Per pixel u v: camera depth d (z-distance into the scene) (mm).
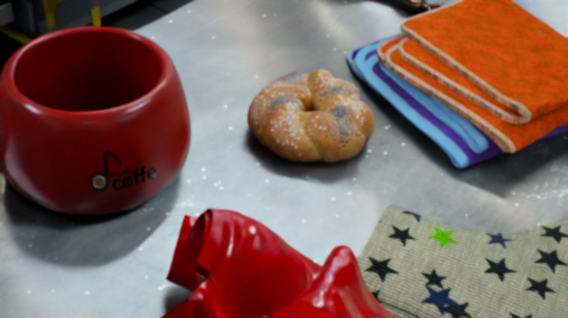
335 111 571
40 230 502
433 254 501
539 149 601
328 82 598
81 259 486
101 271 480
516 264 500
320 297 359
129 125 476
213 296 380
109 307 459
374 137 598
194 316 382
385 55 635
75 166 476
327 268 383
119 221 513
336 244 510
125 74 563
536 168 583
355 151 563
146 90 564
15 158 488
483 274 491
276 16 723
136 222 513
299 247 506
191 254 453
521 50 638
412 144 595
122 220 513
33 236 497
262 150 577
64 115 467
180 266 455
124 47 545
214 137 585
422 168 574
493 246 510
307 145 557
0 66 2240
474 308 470
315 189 549
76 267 481
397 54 637
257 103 578
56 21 2076
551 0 784
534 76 611
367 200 544
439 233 516
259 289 442
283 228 518
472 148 577
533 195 560
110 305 461
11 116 480
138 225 511
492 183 567
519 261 502
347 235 517
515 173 577
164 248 497
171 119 500
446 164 580
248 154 572
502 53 633
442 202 548
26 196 504
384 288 477
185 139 520
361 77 649
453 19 669
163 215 519
